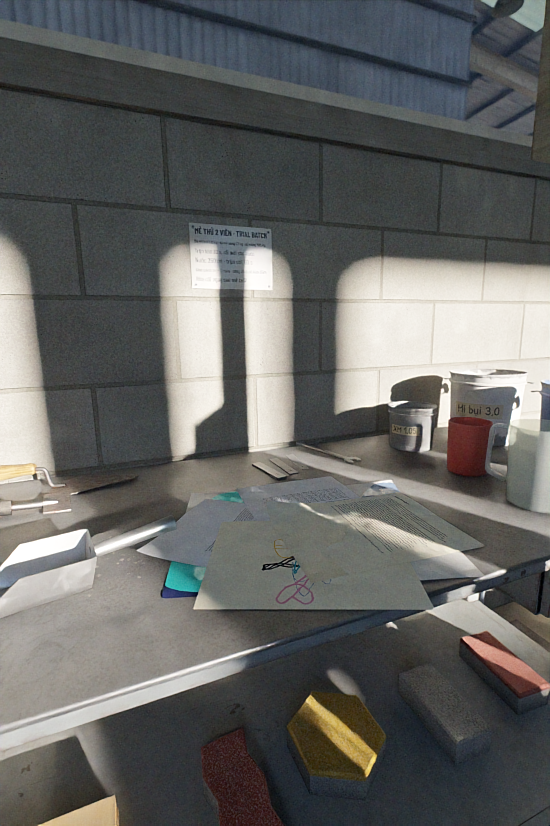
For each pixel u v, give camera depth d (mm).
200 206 967
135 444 1007
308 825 777
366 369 1218
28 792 843
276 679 1105
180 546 609
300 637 432
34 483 887
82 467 971
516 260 1362
